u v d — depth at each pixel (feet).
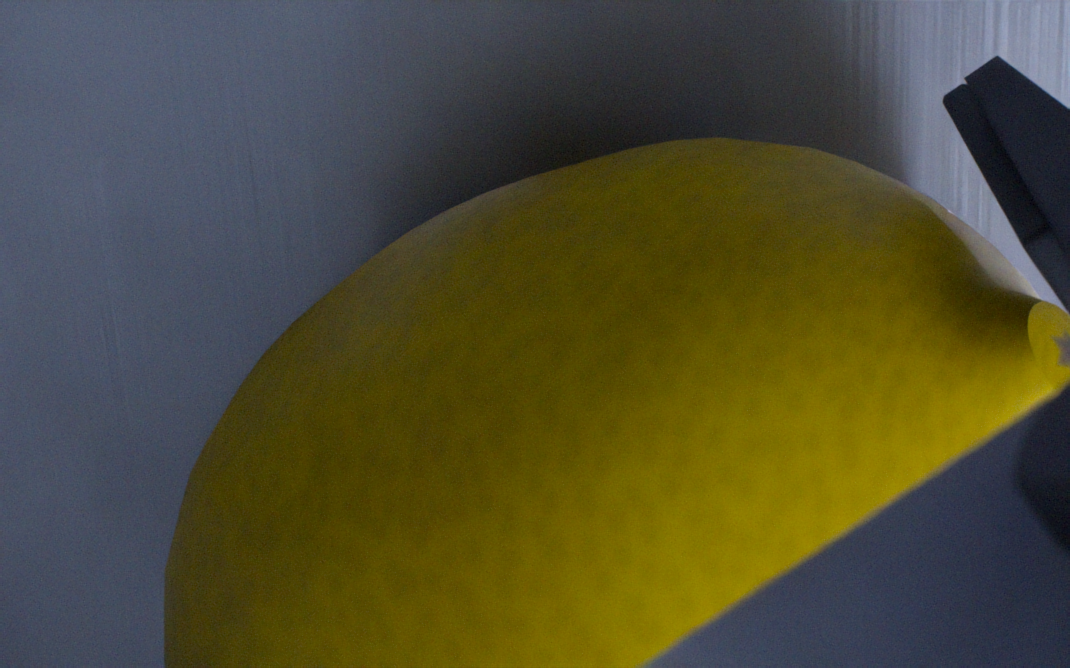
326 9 0.664
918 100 0.654
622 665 0.531
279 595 0.571
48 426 0.742
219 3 0.668
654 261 0.548
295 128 0.683
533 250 0.563
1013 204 0.520
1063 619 0.187
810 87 0.657
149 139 0.690
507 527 0.537
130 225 0.705
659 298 0.542
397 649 0.550
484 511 0.540
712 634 0.221
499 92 0.669
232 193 0.695
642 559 0.528
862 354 0.536
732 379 0.532
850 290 0.544
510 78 0.667
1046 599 0.191
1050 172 0.506
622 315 0.542
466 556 0.541
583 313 0.545
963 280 0.557
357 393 0.568
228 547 0.587
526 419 0.540
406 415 0.557
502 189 0.605
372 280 0.597
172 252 0.707
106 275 0.714
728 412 0.530
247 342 0.718
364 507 0.557
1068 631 0.185
